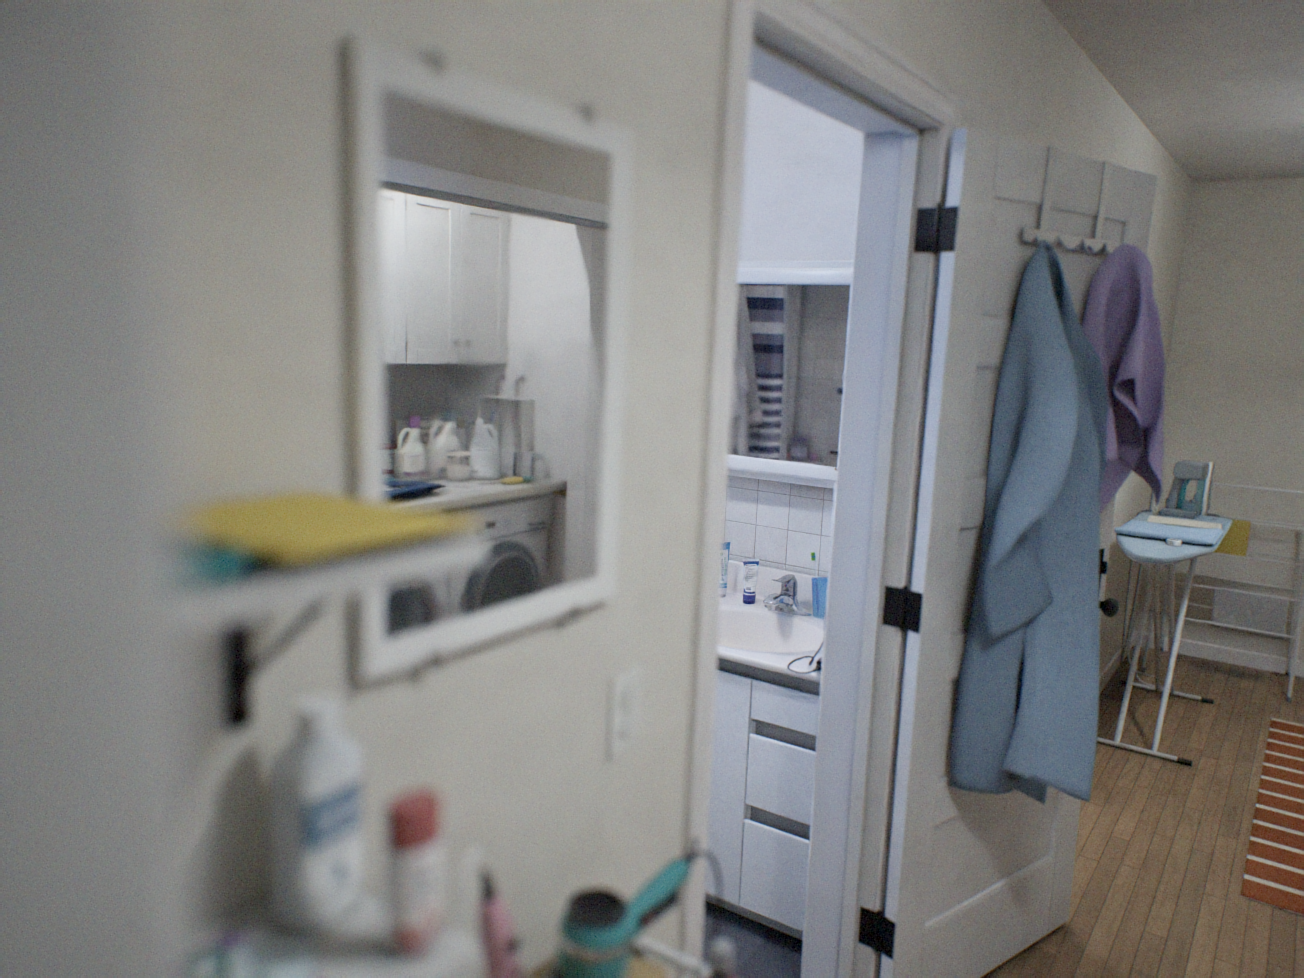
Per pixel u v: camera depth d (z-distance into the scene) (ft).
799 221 9.844
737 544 10.618
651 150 4.029
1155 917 9.563
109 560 0.825
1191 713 14.931
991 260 7.050
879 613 7.349
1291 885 10.258
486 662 3.585
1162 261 15.396
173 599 0.896
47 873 0.818
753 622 9.990
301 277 2.750
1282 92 10.964
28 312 0.753
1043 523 7.365
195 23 2.429
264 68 2.588
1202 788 12.406
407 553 2.332
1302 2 8.185
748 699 8.628
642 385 4.185
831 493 9.954
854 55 5.406
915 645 7.200
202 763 2.690
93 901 0.853
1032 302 7.104
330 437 2.895
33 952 0.819
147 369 0.831
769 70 5.438
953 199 6.707
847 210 9.562
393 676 3.219
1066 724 7.274
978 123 7.368
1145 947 9.081
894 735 7.490
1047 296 7.076
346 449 2.948
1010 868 8.577
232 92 2.524
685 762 4.907
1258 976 8.775
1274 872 10.490
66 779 0.820
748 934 8.945
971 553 7.472
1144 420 7.829
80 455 0.795
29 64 0.735
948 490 7.099
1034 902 8.870
